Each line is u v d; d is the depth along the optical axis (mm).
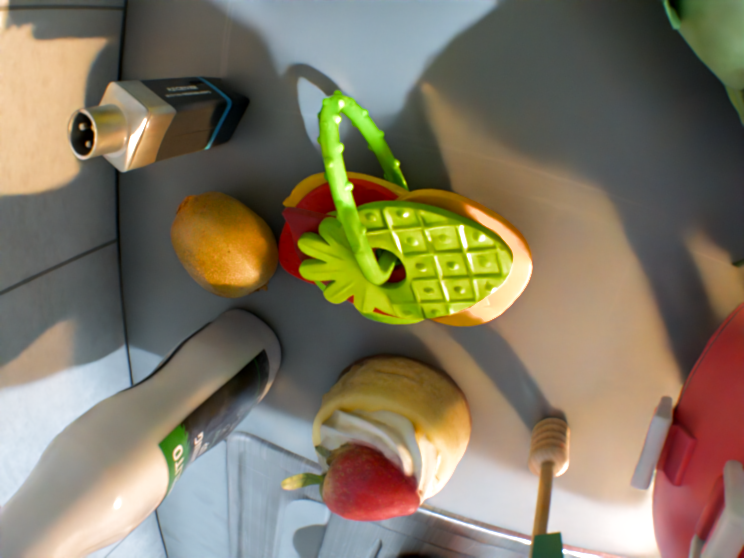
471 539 260
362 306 200
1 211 205
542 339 202
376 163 208
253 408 269
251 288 221
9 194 207
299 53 203
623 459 201
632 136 156
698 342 167
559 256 187
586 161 168
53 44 199
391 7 179
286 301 255
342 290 198
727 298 155
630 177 162
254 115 224
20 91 192
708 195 147
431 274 174
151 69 240
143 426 178
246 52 214
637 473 128
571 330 194
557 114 167
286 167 227
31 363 249
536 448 199
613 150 162
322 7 191
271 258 219
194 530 406
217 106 197
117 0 225
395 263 193
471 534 256
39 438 264
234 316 257
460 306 179
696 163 146
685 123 143
